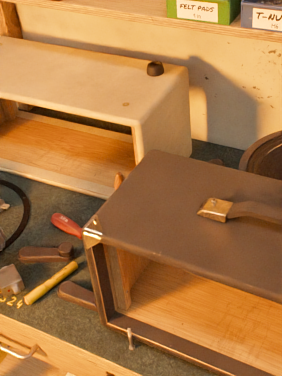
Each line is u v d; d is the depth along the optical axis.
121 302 1.104
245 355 1.019
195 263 0.876
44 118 1.681
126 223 0.955
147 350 1.084
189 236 0.919
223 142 1.522
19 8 1.590
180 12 1.121
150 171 1.052
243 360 1.012
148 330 1.076
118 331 1.090
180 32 1.386
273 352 1.019
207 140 1.544
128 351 1.086
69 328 1.138
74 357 1.176
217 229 0.925
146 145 1.253
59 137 1.602
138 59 1.405
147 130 1.241
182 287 1.144
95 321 1.144
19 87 1.357
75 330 1.133
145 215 0.965
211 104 1.467
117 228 0.948
